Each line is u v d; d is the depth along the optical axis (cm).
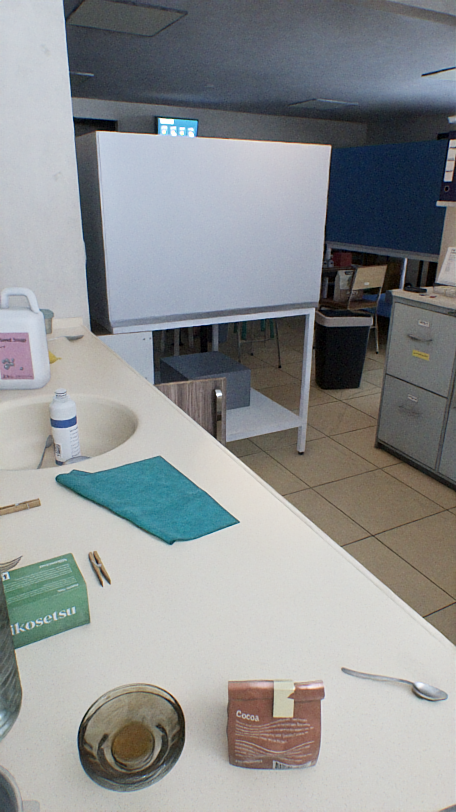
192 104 658.9
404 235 508.1
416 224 494.5
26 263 201.8
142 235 221.2
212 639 66.2
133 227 218.4
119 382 153.9
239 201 236.2
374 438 329.7
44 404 143.4
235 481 102.3
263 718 49.1
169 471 105.2
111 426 142.5
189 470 106.1
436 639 66.7
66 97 189.8
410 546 229.2
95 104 635.1
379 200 527.0
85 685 59.8
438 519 248.5
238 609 71.0
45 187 196.2
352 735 54.7
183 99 623.7
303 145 241.6
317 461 300.4
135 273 225.2
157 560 80.2
